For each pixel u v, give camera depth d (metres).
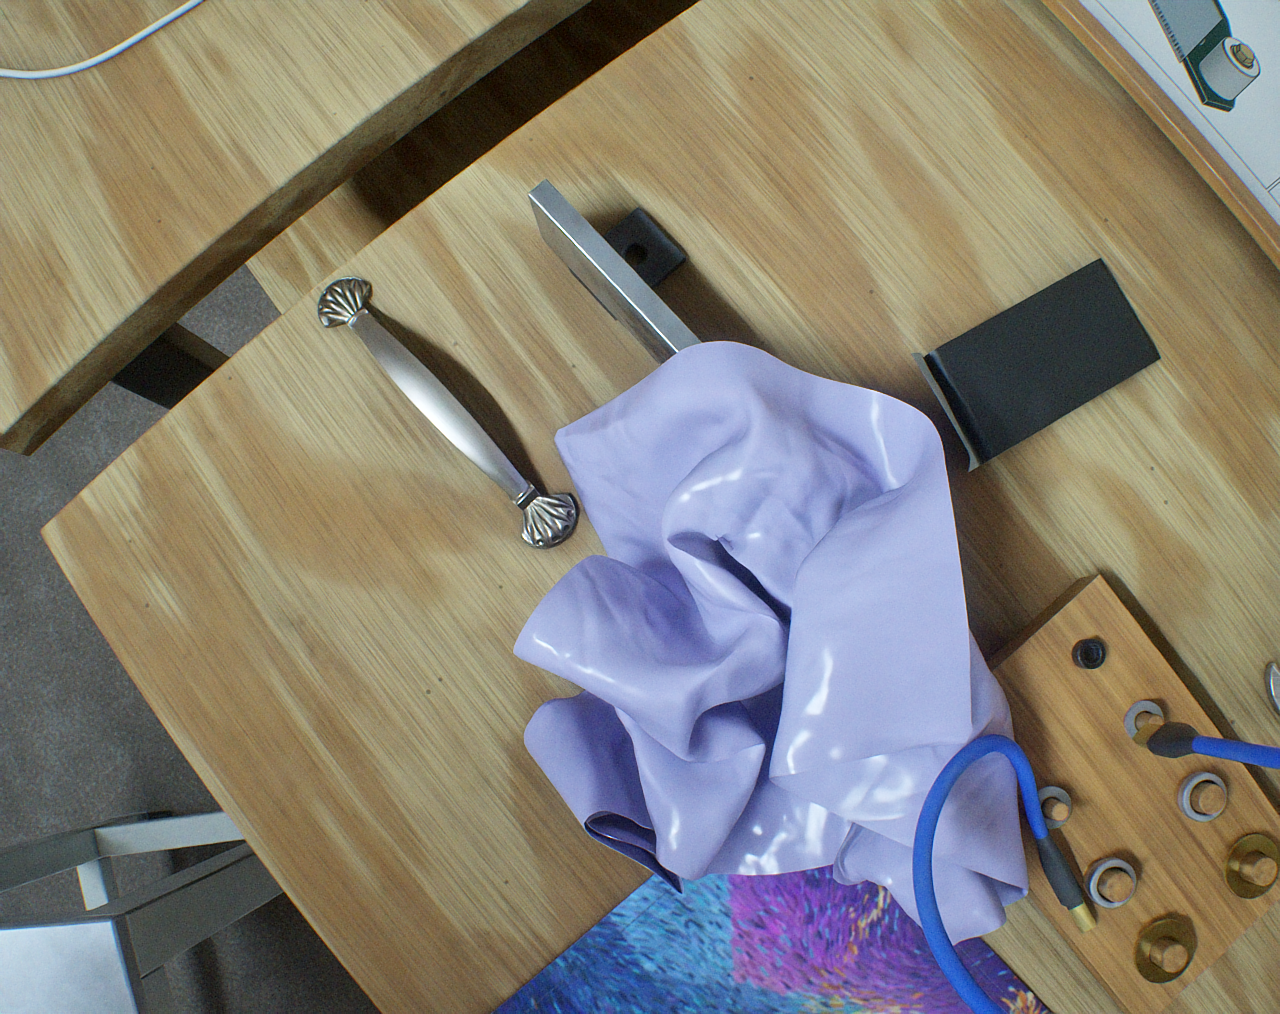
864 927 0.448
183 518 0.470
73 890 1.319
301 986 1.307
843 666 0.351
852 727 0.352
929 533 0.354
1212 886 0.426
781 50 0.493
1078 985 0.445
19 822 1.329
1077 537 0.468
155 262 0.483
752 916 0.448
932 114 0.490
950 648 0.353
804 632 0.356
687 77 0.492
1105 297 0.471
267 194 0.487
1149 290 0.480
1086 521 0.468
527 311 0.479
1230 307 0.479
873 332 0.478
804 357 0.477
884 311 0.479
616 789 0.410
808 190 0.485
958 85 0.491
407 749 0.458
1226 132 0.466
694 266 0.481
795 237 0.483
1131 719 0.426
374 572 0.467
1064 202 0.485
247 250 0.513
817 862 0.437
